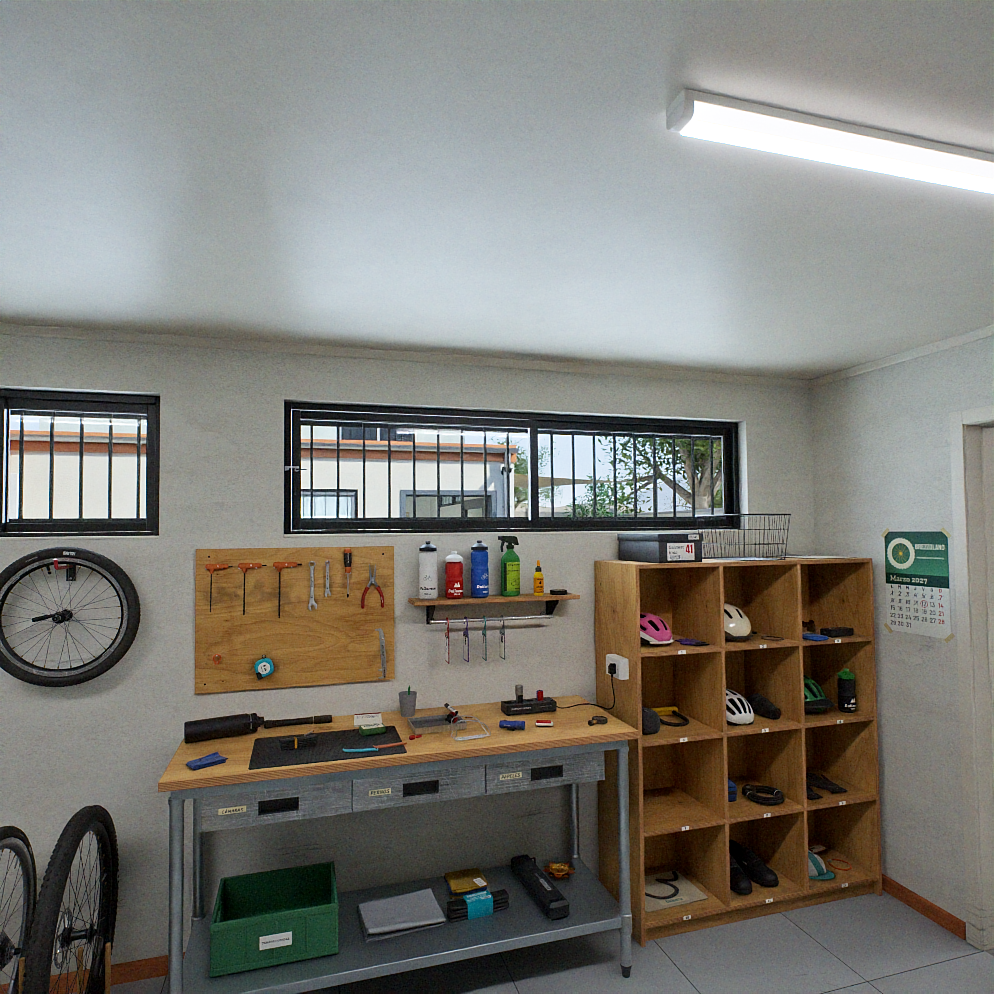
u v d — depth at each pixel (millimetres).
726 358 2899
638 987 2322
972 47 1031
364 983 2356
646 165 1357
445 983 2352
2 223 1582
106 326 2372
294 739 2217
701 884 2831
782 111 1177
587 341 2618
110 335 2428
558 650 2913
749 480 3237
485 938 2259
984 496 2582
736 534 3204
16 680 2318
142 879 2409
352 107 1163
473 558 2709
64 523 2459
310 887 2430
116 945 2377
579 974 2393
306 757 2124
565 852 2887
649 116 1196
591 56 1043
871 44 1023
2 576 2228
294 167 1352
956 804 2613
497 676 2828
